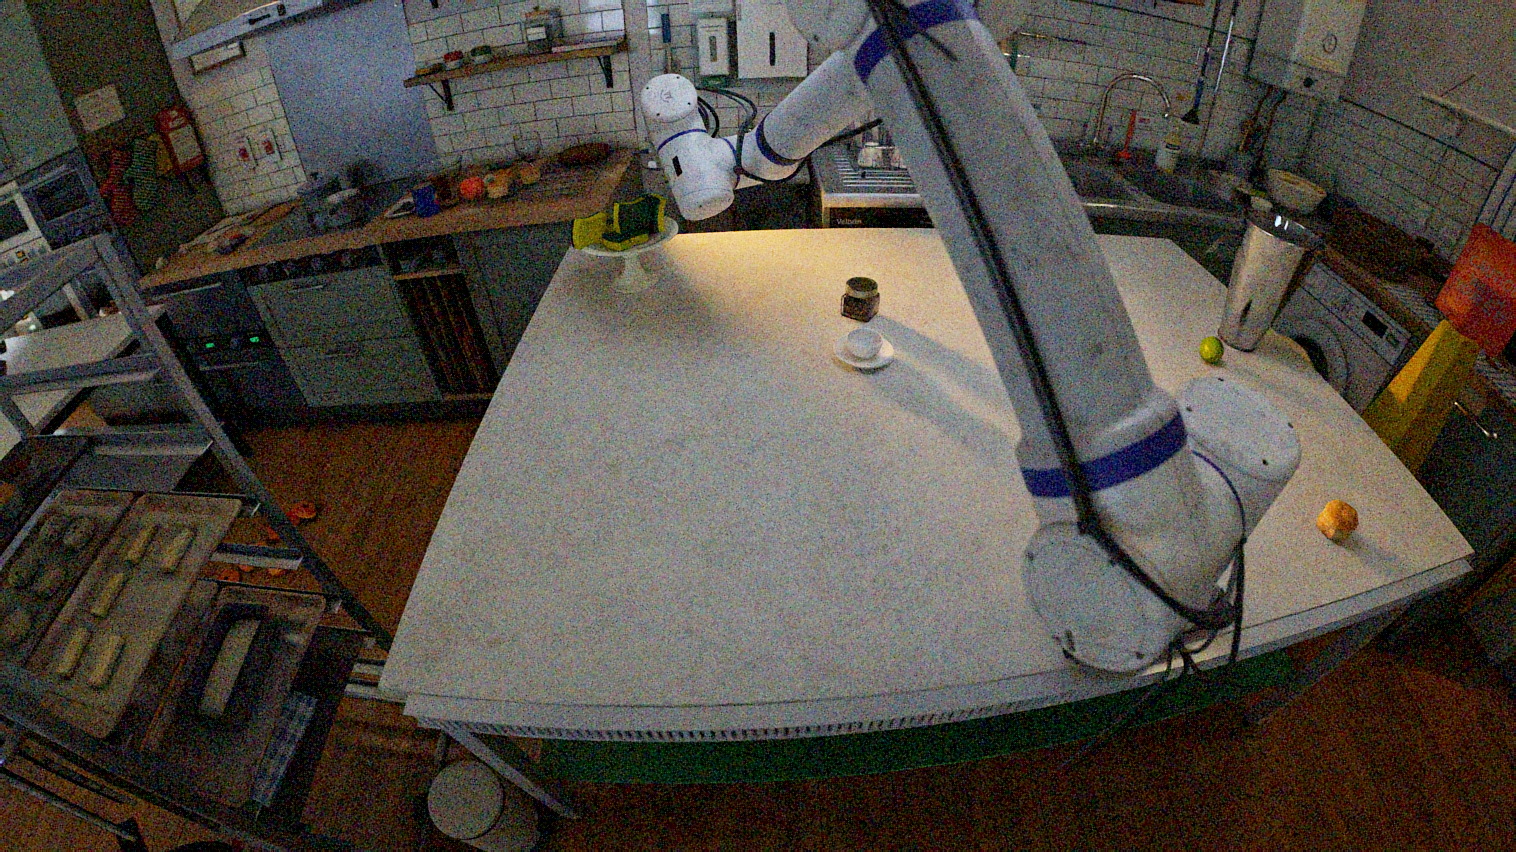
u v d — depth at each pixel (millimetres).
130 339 1455
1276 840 984
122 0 1262
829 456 945
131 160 1455
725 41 1793
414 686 631
